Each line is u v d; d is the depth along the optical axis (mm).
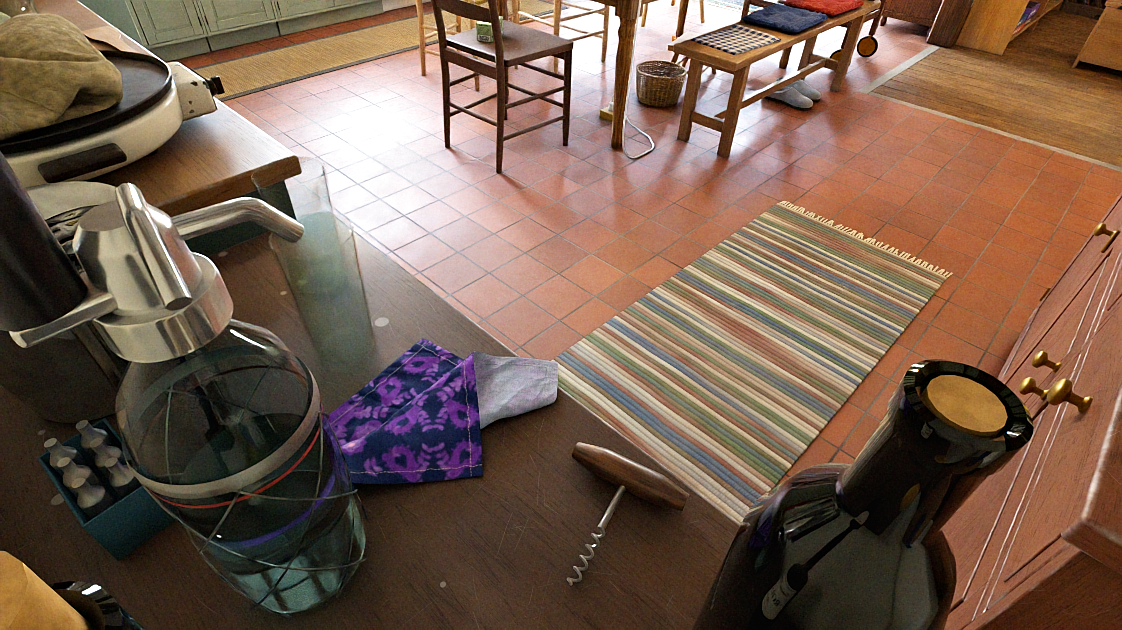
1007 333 1795
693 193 2386
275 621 386
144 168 718
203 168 720
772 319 1813
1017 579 476
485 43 2342
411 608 395
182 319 242
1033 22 4156
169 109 725
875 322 1813
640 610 397
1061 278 1582
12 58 613
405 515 446
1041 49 3977
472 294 1881
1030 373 1083
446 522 443
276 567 334
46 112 623
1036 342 1251
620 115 2557
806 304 1871
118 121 656
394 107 2967
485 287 1908
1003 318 1848
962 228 2237
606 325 1778
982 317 1849
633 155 2624
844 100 3171
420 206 2269
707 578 415
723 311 1837
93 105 666
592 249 2079
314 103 2989
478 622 389
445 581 409
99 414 501
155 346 242
